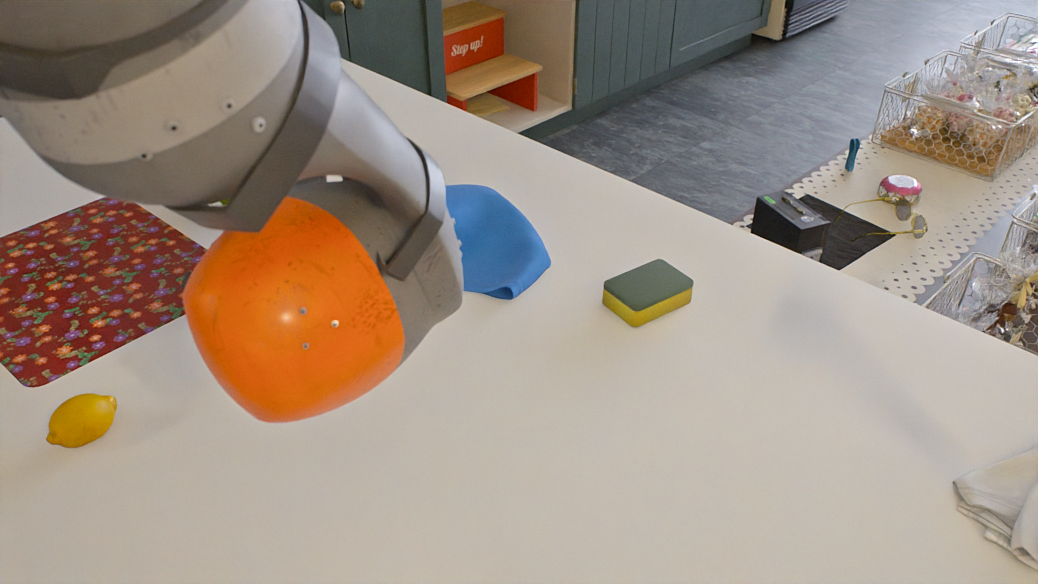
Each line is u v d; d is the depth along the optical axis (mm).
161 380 944
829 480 827
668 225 1205
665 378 946
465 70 2994
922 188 1958
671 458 850
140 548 764
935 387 933
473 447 862
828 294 1072
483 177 1319
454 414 901
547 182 1306
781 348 987
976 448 860
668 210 1238
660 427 885
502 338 1002
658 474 833
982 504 792
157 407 910
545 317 1035
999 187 1962
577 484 823
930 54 3907
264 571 744
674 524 785
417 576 740
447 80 2921
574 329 1016
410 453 856
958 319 1559
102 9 301
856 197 1925
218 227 407
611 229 1196
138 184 365
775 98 3511
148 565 750
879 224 1832
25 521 788
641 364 965
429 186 484
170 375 951
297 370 459
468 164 1353
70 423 833
